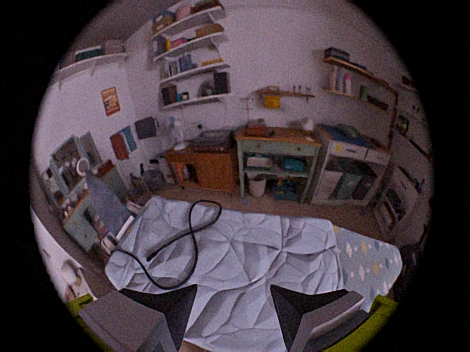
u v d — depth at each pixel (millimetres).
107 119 1235
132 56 1090
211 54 1077
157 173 2014
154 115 1699
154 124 1676
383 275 123
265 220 379
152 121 1609
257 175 1719
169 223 400
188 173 1865
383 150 713
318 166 1238
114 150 1351
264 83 1170
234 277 262
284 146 1132
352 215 1167
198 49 1052
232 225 381
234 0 593
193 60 1054
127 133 1615
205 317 188
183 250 324
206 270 280
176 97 1358
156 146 2060
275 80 1118
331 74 778
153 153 2179
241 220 391
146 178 2044
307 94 1016
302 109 1212
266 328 158
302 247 293
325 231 311
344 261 224
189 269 280
